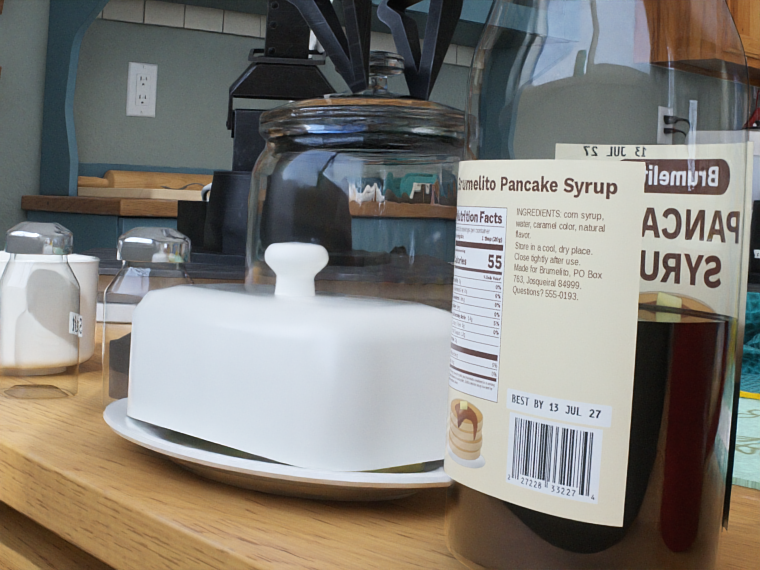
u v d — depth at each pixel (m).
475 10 2.723
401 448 0.425
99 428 0.539
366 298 0.473
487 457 0.339
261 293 0.474
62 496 0.453
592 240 0.308
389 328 0.423
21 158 2.421
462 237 0.355
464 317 0.352
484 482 0.340
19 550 0.630
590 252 0.308
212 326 0.451
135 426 0.476
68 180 2.333
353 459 0.413
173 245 0.581
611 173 0.304
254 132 1.135
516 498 0.328
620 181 0.303
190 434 0.461
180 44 2.632
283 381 0.421
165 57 2.611
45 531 0.602
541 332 0.320
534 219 0.322
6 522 0.643
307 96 1.134
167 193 2.143
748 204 0.325
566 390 0.314
